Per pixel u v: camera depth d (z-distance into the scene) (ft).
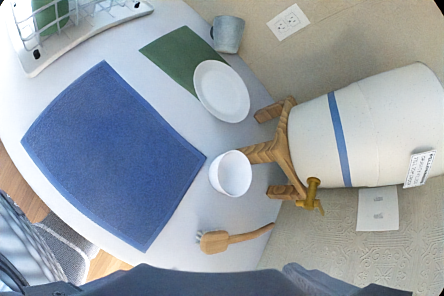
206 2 1.072
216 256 0.915
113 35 0.675
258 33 1.174
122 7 0.688
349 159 0.575
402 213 0.463
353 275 0.512
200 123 1.021
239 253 1.041
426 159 0.214
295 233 1.129
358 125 0.510
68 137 0.500
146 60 0.827
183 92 0.974
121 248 0.581
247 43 1.317
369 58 0.729
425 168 0.231
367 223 0.675
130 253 0.602
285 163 0.844
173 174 0.830
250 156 0.979
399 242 0.370
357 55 0.796
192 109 0.999
